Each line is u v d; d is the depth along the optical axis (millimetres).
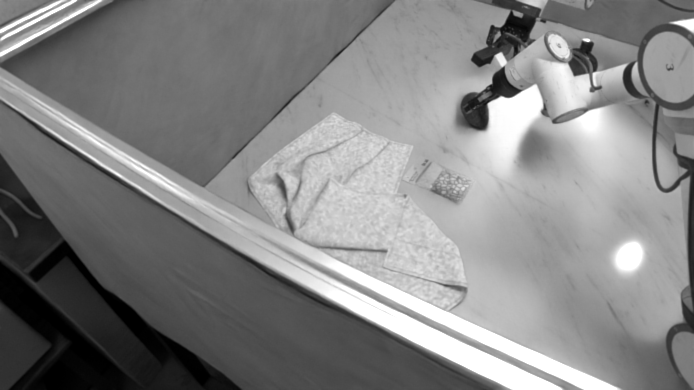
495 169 1107
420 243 926
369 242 924
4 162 1043
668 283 867
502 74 1074
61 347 1070
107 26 689
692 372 585
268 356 466
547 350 770
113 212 422
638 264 902
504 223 986
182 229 345
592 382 251
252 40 1043
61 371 1390
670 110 580
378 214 973
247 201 1016
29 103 438
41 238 889
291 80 1262
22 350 970
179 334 697
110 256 589
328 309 287
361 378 351
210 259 354
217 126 1024
